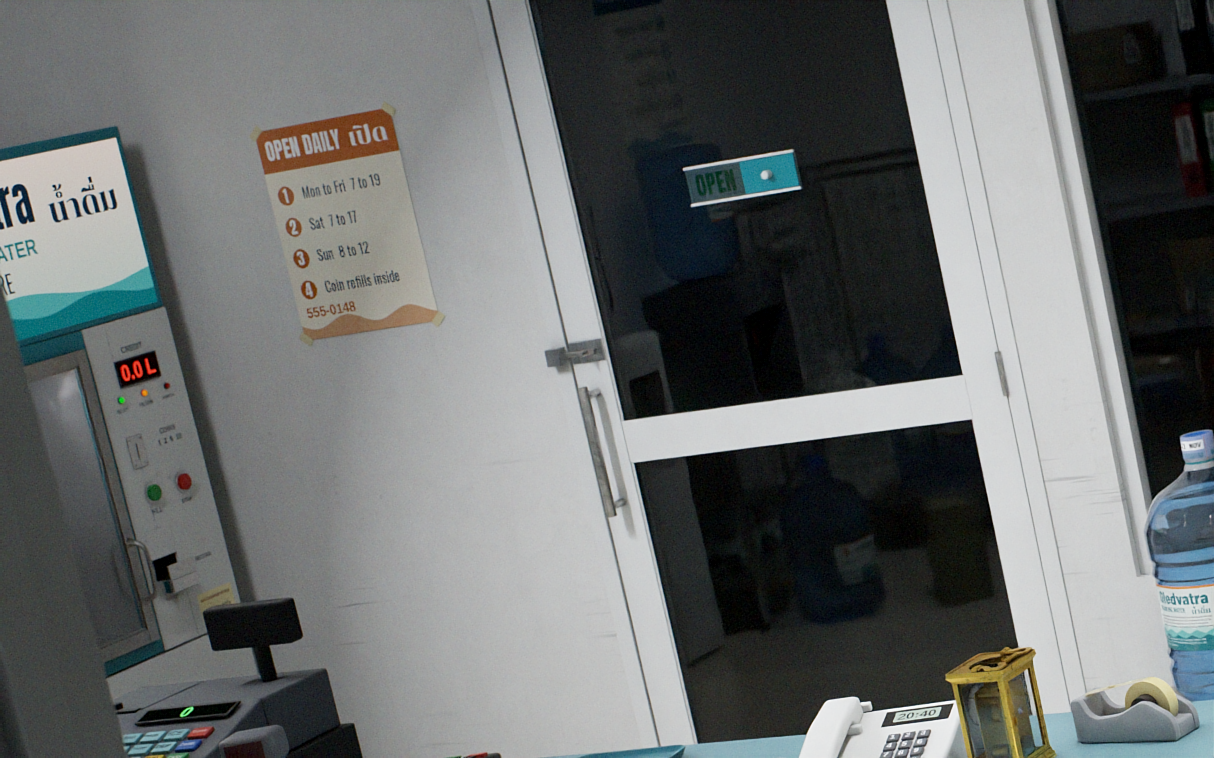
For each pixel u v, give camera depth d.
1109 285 6.208
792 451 6.515
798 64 6.283
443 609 6.932
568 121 6.510
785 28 6.274
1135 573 6.289
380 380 6.838
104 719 1.464
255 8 6.711
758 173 6.375
